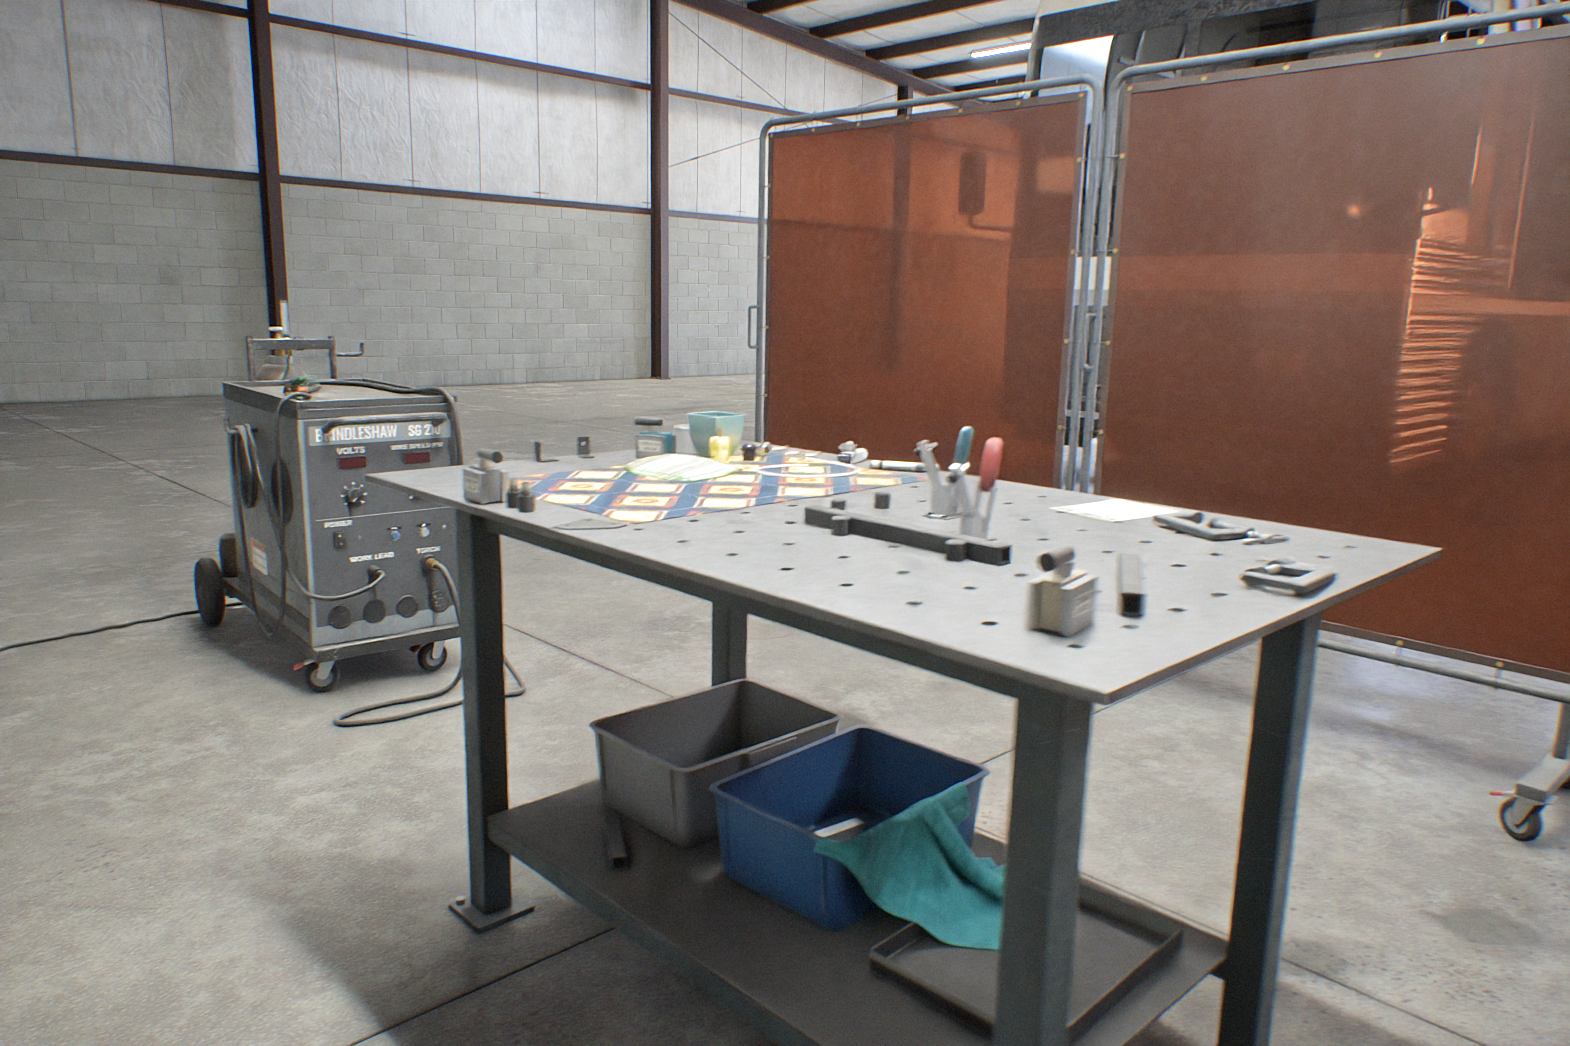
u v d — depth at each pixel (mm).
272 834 2455
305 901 2188
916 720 3209
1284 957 2069
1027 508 1803
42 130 11222
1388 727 3233
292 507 3226
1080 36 7062
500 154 14677
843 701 3349
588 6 15247
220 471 7345
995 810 2647
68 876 2262
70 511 5934
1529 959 2079
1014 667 1013
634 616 4198
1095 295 3380
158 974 1945
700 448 2291
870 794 2150
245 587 3749
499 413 11334
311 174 13082
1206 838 2529
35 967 1958
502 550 5240
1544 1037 1855
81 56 11346
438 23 13840
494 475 1740
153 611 4130
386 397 3461
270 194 12414
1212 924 2175
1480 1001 1948
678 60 16407
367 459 3234
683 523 1623
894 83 19313
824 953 1676
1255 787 1619
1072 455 3512
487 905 2128
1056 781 1135
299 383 3313
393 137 13679
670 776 1957
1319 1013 1906
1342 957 2073
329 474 3171
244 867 2312
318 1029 1809
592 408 12048
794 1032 1507
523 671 3556
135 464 7561
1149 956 1625
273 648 3732
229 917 2127
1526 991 1980
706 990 1644
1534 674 2663
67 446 8343
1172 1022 1873
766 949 1683
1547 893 2319
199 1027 1808
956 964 1650
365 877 2283
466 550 2002
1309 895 2291
